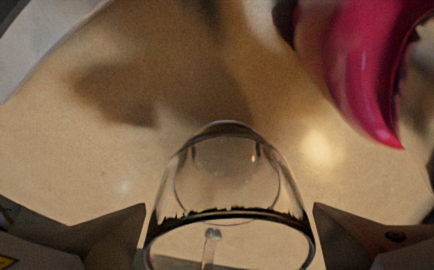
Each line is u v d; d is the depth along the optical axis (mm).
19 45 125
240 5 135
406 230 64
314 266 285
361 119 79
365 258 59
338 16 73
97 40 146
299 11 109
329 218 93
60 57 150
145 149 189
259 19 139
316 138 181
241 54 151
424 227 61
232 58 153
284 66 154
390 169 198
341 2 72
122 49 150
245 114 172
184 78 160
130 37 146
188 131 180
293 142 184
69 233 73
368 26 62
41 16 117
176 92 165
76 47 147
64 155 195
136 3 134
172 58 153
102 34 144
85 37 144
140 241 253
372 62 65
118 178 205
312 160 192
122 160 195
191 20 141
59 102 169
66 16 119
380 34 60
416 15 52
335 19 74
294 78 158
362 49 66
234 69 156
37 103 169
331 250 86
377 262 52
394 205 226
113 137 184
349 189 210
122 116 175
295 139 182
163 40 147
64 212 237
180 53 151
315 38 90
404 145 64
